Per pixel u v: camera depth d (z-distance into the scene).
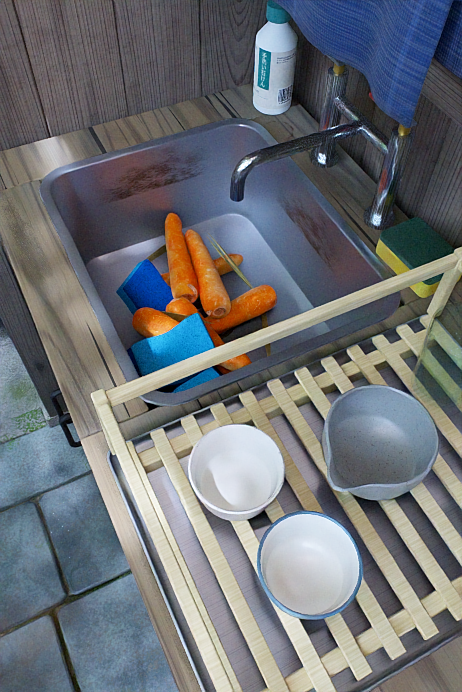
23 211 0.796
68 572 1.342
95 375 0.651
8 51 0.801
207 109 0.933
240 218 1.041
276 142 0.884
